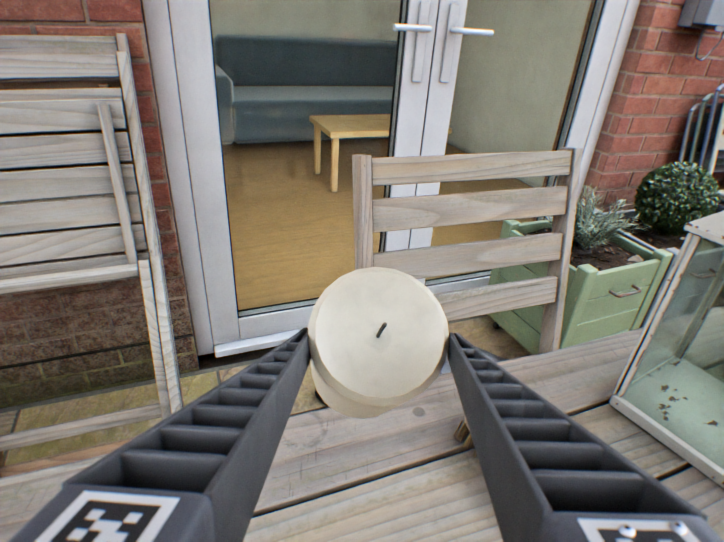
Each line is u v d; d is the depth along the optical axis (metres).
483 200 0.810
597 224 1.377
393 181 0.741
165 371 1.014
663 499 0.084
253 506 0.108
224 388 0.129
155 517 0.074
